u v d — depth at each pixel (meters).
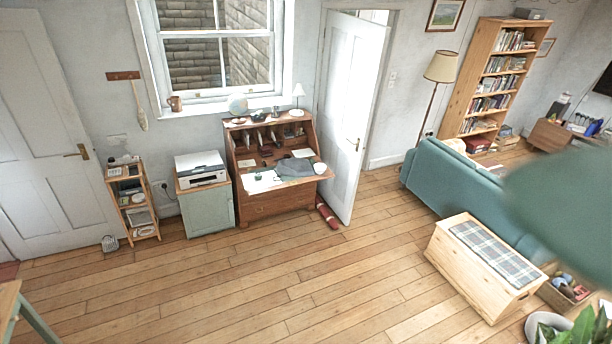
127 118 2.484
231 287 2.562
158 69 2.560
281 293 2.548
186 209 2.704
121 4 2.063
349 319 2.403
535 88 4.866
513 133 5.332
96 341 2.143
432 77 3.344
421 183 3.436
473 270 2.489
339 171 3.119
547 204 0.395
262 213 3.117
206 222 2.894
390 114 3.774
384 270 2.814
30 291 2.410
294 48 2.747
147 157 2.740
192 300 2.442
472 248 2.489
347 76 2.633
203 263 2.739
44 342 2.113
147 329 2.233
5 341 1.532
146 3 2.278
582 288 2.689
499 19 3.360
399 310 2.496
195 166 2.659
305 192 3.219
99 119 2.399
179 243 2.907
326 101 3.055
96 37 2.105
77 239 2.719
